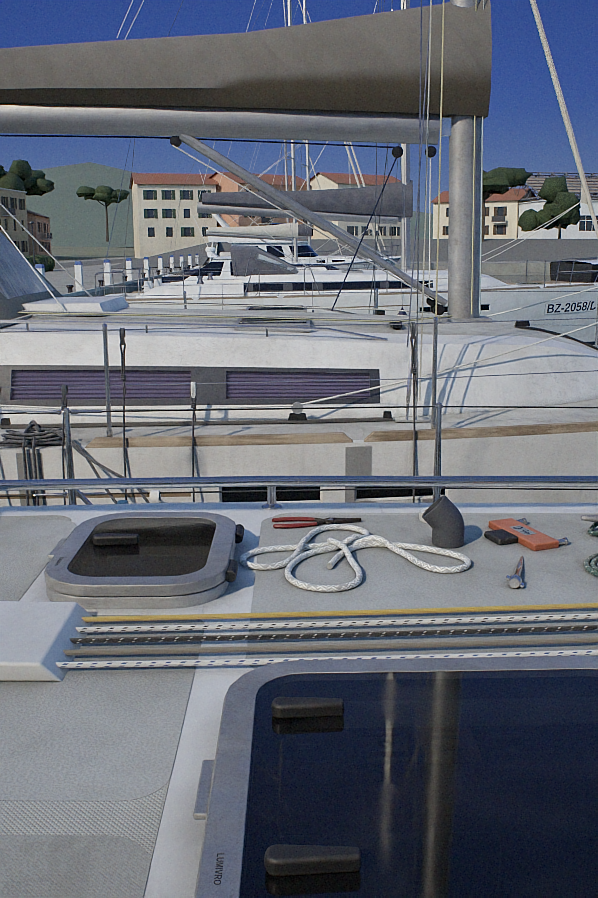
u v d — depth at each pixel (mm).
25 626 1342
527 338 5764
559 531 1871
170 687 1217
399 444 4739
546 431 4845
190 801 964
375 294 8049
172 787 989
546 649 1322
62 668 1259
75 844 890
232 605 1500
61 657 1279
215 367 5313
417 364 5108
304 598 1526
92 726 1116
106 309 6055
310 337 5446
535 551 1750
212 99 5955
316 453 4714
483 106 5993
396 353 5374
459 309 6334
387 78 5880
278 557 1729
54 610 1404
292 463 4723
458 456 4789
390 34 5875
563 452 4880
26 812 942
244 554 1716
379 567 1671
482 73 5901
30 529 1910
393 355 5368
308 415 5276
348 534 1865
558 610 1464
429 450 4763
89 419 5266
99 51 5917
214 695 1196
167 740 1084
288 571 1620
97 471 4716
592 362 5770
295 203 6201
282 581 1604
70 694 1197
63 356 5327
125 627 1376
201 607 1492
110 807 952
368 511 2029
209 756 1051
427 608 1439
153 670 1267
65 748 1066
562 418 5203
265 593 1549
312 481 2040
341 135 6086
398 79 5881
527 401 5503
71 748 1066
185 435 4927
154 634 1386
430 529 1893
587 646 1330
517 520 1909
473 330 5895
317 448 4708
